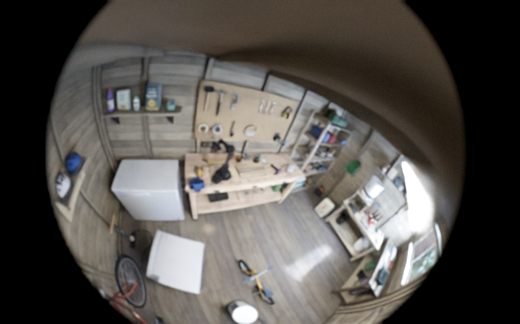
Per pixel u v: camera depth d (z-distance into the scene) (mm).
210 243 1544
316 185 3269
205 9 104
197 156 1695
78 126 359
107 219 724
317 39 136
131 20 63
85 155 517
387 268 681
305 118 2208
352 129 2443
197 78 1191
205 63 1120
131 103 966
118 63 596
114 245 662
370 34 52
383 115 103
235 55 601
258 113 1718
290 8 78
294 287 1184
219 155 1863
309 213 2549
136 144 1274
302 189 2993
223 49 583
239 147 2051
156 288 620
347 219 2161
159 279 454
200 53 994
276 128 2009
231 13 120
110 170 1091
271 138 2103
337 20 64
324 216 2560
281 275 1357
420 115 55
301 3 62
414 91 56
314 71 192
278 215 2331
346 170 2410
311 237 2046
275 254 1658
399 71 66
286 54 252
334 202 2801
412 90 58
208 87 1211
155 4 51
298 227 2195
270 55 310
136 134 1205
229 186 1475
